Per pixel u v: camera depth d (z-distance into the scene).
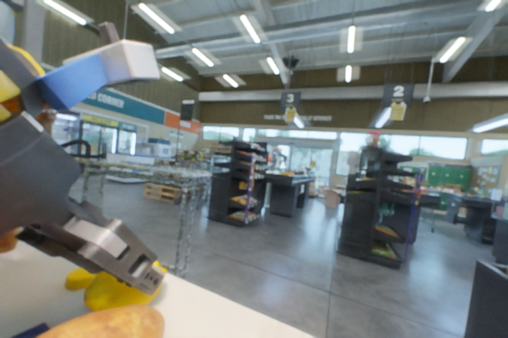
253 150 3.718
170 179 1.316
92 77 0.153
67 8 6.394
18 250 0.288
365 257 2.438
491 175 6.485
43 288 0.220
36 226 0.118
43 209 0.116
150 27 8.970
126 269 0.137
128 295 0.181
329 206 6.007
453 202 4.397
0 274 0.234
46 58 6.099
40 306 0.196
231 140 3.226
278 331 0.200
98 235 0.120
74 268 0.262
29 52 0.645
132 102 8.590
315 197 7.540
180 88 11.007
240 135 11.631
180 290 0.244
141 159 6.028
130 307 0.136
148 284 0.178
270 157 5.010
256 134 11.236
